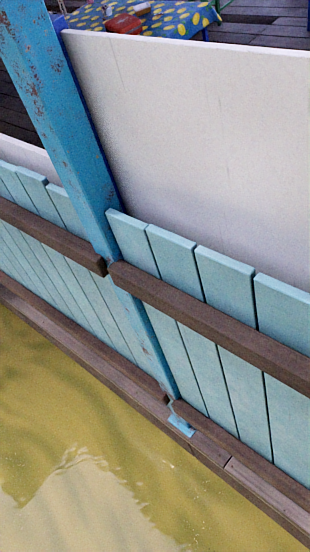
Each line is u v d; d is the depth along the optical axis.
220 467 1.791
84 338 1.994
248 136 0.659
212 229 0.893
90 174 0.943
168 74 0.683
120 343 1.757
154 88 0.725
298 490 1.395
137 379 1.791
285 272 0.828
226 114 0.659
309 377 0.797
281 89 0.568
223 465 1.769
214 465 1.858
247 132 0.655
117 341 1.768
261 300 0.800
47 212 1.260
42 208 1.265
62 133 0.853
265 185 0.705
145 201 0.998
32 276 2.008
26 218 1.334
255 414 1.247
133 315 1.316
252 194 0.740
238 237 0.851
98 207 0.997
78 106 0.857
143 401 2.034
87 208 0.994
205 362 1.232
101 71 0.788
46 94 0.798
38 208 1.289
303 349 0.820
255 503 1.821
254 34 4.250
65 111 0.840
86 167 0.928
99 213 1.006
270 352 0.847
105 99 0.837
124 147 0.905
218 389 1.317
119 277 1.091
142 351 1.612
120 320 1.526
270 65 0.555
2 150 1.387
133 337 1.564
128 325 1.502
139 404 2.082
